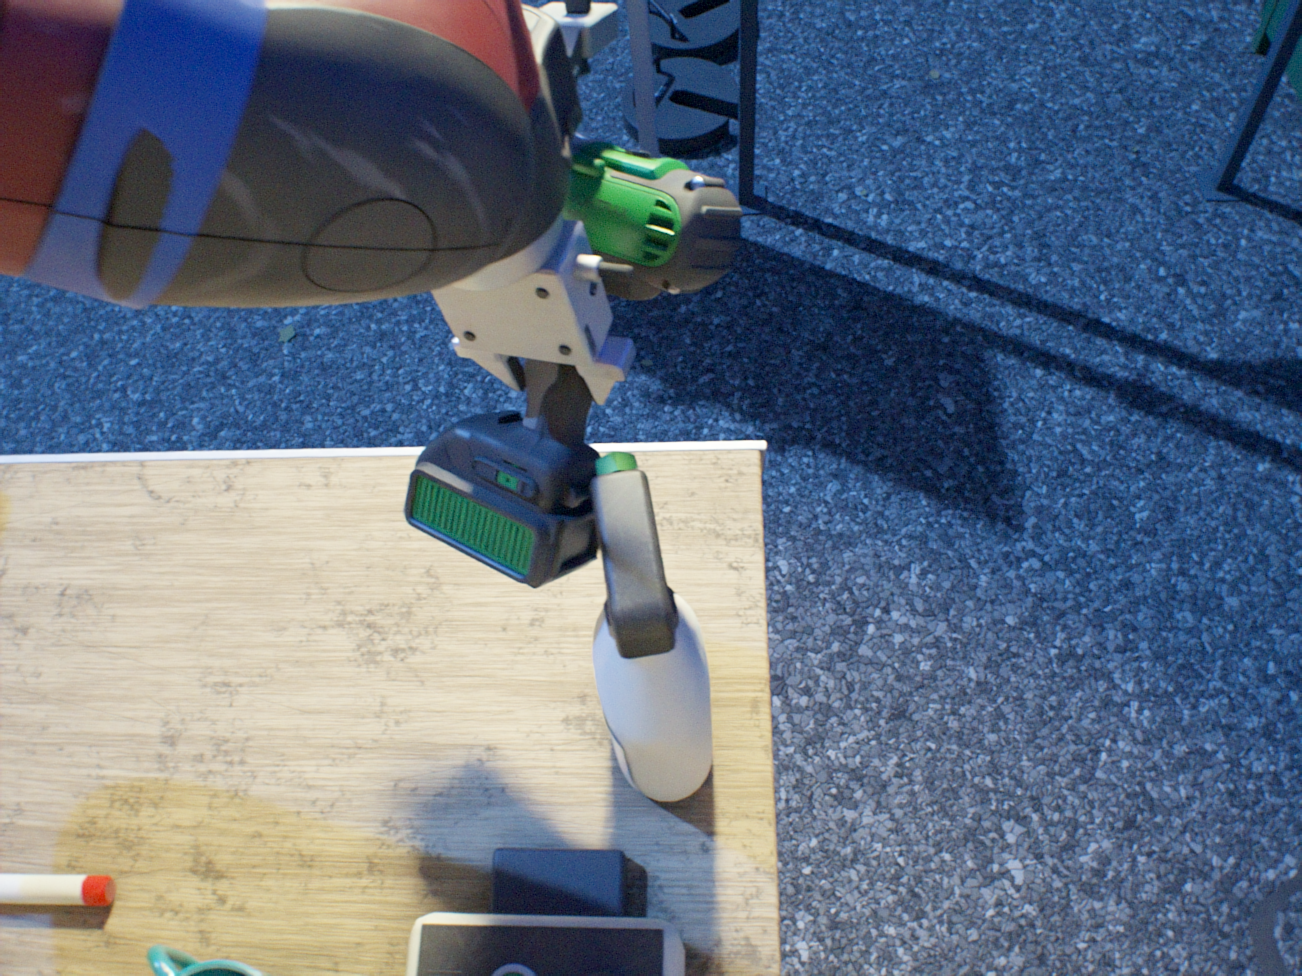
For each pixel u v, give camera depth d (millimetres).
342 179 238
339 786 682
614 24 508
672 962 558
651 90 1836
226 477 812
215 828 674
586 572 744
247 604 754
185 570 773
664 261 485
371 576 757
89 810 686
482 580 748
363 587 753
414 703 706
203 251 236
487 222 270
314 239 245
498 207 270
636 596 469
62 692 731
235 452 822
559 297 466
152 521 797
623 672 545
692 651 557
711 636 712
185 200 224
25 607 768
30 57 201
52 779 699
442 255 270
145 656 740
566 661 712
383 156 242
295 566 767
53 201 217
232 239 236
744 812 652
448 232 264
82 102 208
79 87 206
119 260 231
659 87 2236
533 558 552
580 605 732
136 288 243
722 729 679
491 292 480
